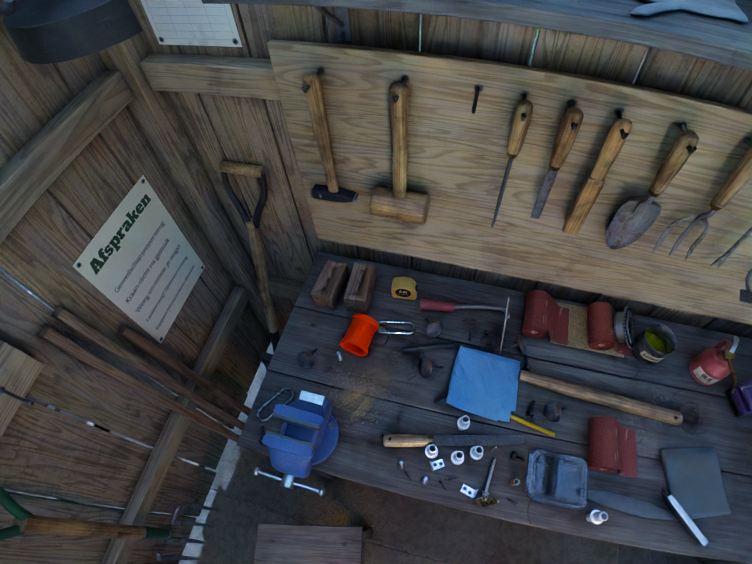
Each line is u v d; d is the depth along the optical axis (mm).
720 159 645
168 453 1249
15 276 711
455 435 936
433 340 1083
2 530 638
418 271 1205
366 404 993
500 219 924
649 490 859
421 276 1195
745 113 567
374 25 684
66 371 869
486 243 1006
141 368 1026
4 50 591
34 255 744
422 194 877
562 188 803
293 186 1105
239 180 1140
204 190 1152
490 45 663
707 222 727
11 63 610
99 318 944
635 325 1088
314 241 1306
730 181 618
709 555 773
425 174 869
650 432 930
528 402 984
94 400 966
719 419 935
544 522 837
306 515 1616
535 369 1030
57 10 484
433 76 676
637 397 978
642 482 869
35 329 774
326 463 920
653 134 649
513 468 902
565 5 400
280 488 1675
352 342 1002
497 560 1506
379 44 712
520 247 986
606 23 387
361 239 1127
